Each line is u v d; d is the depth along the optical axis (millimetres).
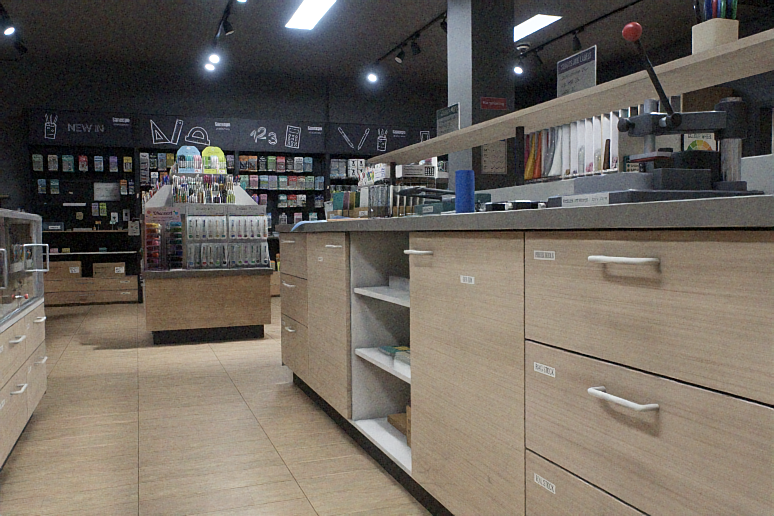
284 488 2276
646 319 1077
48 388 3791
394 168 3744
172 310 5254
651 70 1299
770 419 869
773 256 859
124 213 8427
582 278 1230
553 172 8758
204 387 3771
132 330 6017
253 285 5463
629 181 1284
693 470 993
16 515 2081
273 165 8870
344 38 7540
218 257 5515
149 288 5190
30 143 7861
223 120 8607
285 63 8632
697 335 979
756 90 6778
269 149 8816
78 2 6282
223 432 2919
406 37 7527
